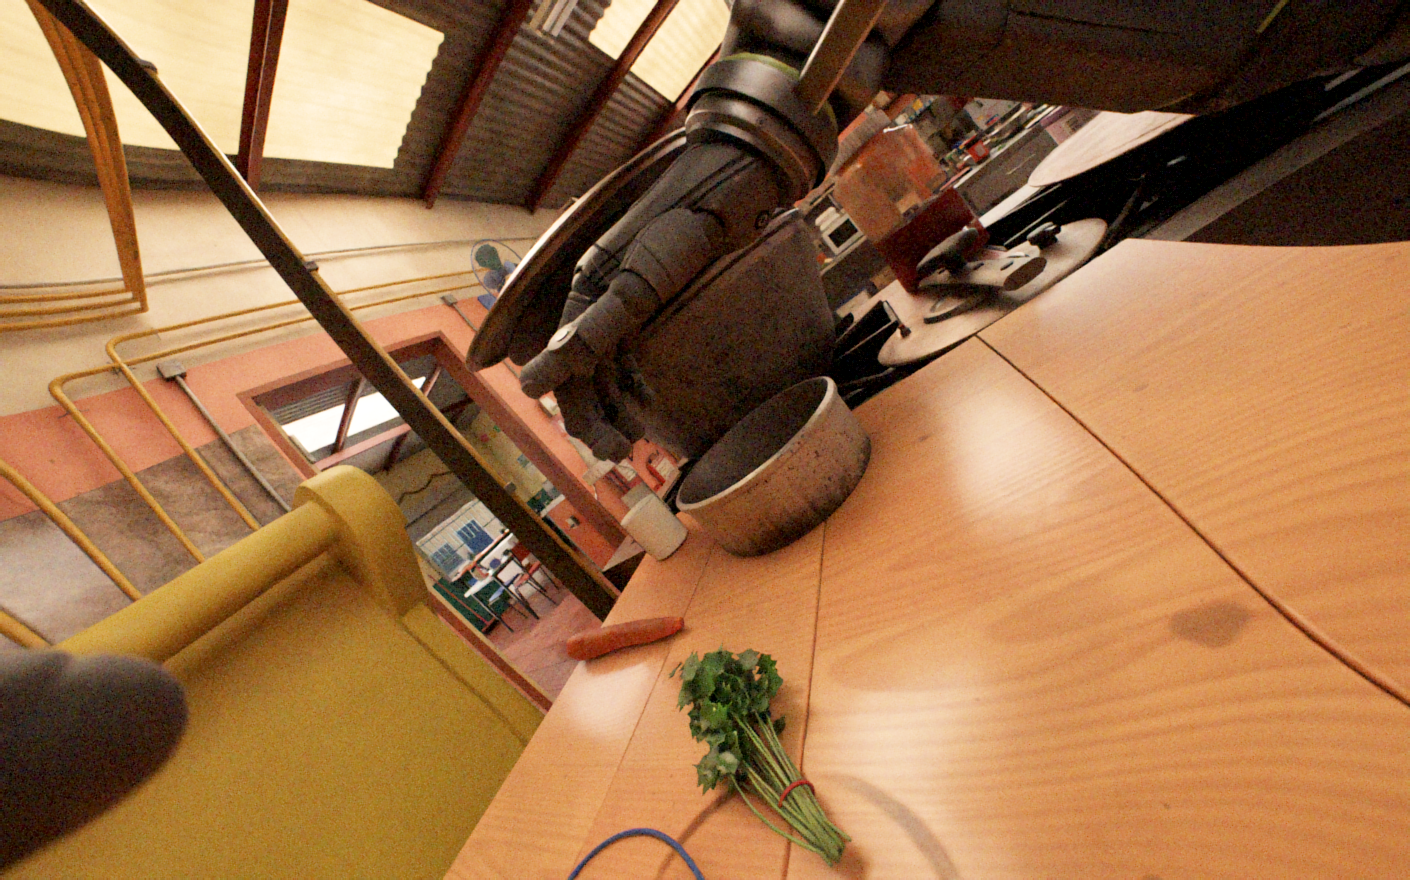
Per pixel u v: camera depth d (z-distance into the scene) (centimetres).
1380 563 8.1
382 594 53.9
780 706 19.3
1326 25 13.6
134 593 82.2
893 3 11.9
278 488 121.3
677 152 56.8
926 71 15.5
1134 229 71.5
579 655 38.4
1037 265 36.5
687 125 15.4
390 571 52.3
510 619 538.2
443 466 672.1
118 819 30.1
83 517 83.3
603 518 219.7
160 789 32.2
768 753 15.7
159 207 128.5
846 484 30.4
